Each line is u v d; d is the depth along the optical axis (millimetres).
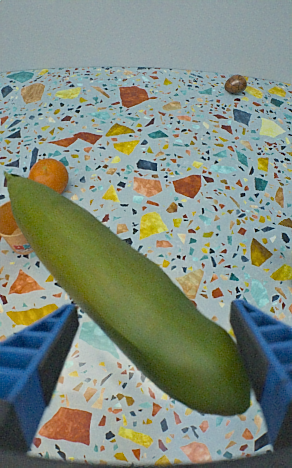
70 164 569
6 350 92
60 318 117
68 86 708
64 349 108
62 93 693
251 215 488
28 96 699
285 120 612
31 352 91
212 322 119
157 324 112
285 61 643
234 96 659
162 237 478
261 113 625
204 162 554
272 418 66
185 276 442
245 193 512
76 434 332
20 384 73
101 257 132
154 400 352
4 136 627
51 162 504
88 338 403
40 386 84
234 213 492
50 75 743
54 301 434
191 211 500
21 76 754
